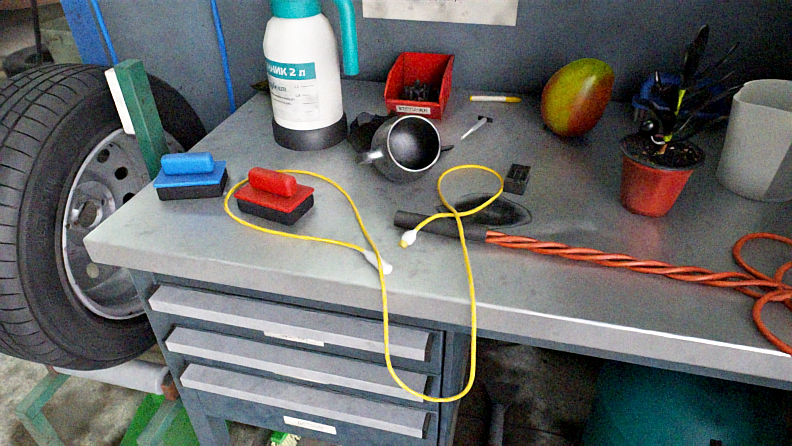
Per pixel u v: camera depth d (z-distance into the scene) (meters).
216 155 0.857
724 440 0.914
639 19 0.933
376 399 0.784
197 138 1.172
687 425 0.931
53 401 1.473
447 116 0.972
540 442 1.359
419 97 0.993
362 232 0.683
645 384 0.993
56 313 0.858
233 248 0.659
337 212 0.721
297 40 0.772
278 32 0.775
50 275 0.836
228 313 0.699
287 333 0.691
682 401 0.947
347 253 0.649
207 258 0.644
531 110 0.990
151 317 0.793
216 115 1.272
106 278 1.143
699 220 0.698
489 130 0.923
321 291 0.625
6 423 1.418
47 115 0.815
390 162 0.715
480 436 1.374
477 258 0.639
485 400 1.463
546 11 0.962
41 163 0.799
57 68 0.923
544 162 0.829
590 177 0.790
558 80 0.841
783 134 0.669
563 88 0.833
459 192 0.760
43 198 0.806
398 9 1.023
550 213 0.715
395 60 1.085
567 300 0.579
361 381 0.712
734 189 0.746
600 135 0.903
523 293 0.588
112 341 0.994
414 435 0.757
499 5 0.975
